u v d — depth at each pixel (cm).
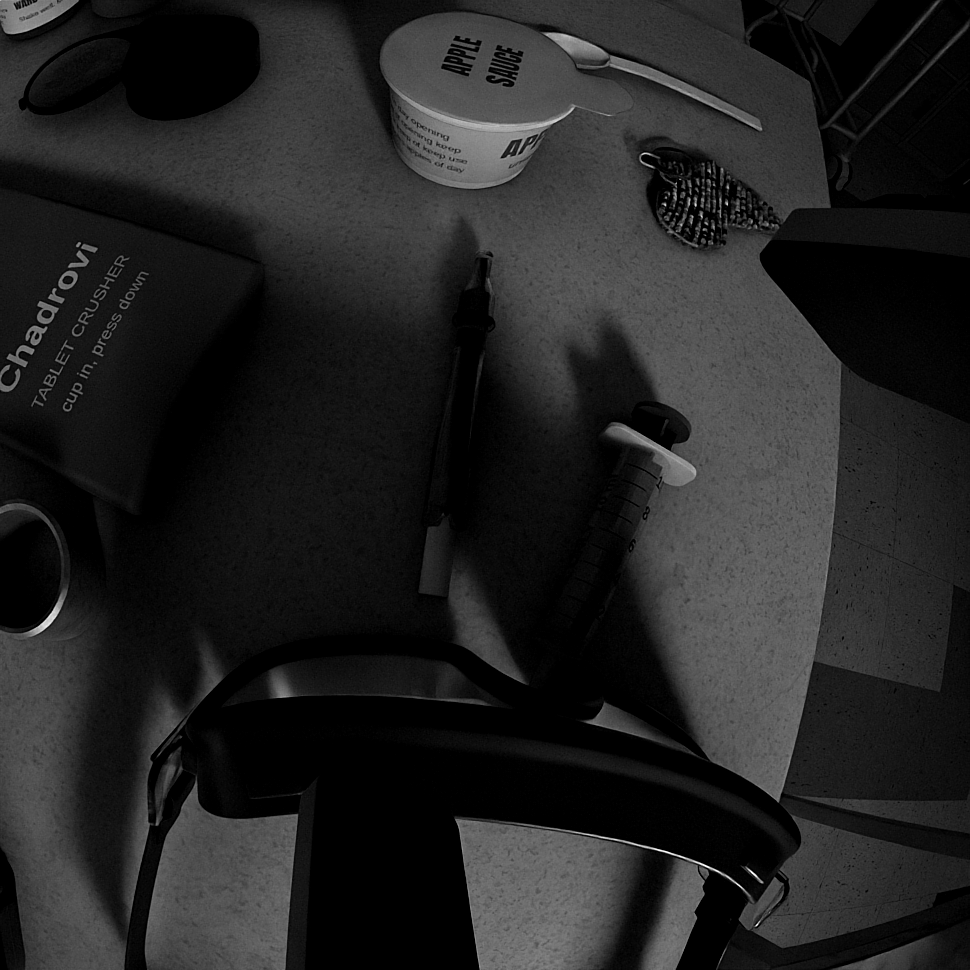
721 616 20.8
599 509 19.4
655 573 20.7
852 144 135.6
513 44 19.4
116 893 14.6
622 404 21.9
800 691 20.8
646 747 12.0
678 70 28.1
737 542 21.6
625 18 28.7
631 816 11.6
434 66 18.3
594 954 17.1
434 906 6.4
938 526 137.5
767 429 23.0
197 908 15.1
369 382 20.3
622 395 22.0
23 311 16.8
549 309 22.2
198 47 20.7
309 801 7.2
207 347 17.9
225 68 20.6
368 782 7.8
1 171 19.3
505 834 17.7
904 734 121.2
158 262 18.2
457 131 19.0
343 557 18.8
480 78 18.6
